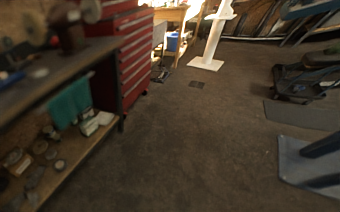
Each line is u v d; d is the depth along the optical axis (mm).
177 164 1145
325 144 813
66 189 1205
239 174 978
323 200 754
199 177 1039
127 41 1021
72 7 580
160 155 1230
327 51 1047
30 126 1247
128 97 1433
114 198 1079
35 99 551
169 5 1712
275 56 1966
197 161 1123
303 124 1101
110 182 1168
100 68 1183
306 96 1175
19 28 826
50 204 1146
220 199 909
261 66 1843
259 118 1253
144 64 1368
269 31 2180
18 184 1043
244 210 828
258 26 2302
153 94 1812
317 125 1068
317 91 1213
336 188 774
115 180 1170
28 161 1112
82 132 1213
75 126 1329
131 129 1491
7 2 702
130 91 1364
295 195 799
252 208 822
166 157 1206
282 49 2074
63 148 1182
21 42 855
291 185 839
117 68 948
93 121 1150
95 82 1350
